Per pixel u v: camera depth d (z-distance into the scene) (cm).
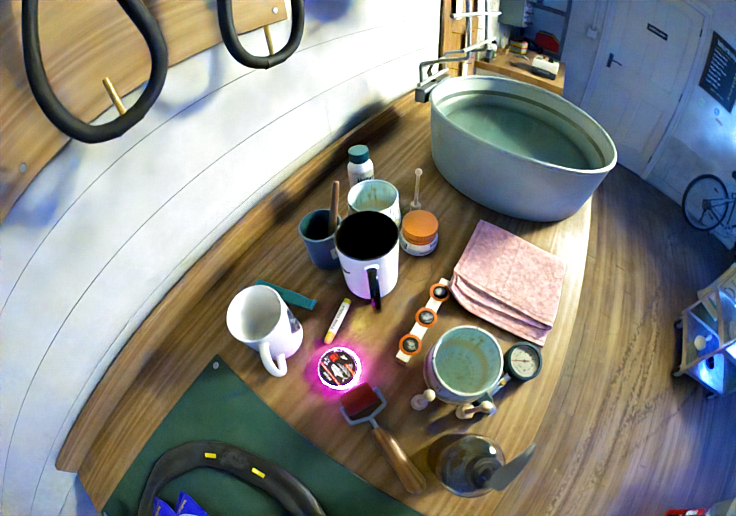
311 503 25.3
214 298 45.3
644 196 173.5
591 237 151.6
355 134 62.7
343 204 56.0
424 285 44.1
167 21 18.6
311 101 49.3
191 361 38.5
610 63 139.0
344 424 32.8
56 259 20.5
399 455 28.0
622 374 99.3
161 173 31.4
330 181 60.7
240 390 35.5
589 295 128.5
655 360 97.5
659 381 89.8
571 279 42.0
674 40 71.0
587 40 138.8
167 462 27.1
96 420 28.1
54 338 21.6
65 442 21.3
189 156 34.2
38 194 15.5
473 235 47.1
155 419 32.2
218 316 43.2
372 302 34.4
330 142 60.7
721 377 60.9
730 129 68.9
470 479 17.0
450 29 74.4
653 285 124.5
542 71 98.3
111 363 32.7
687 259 130.3
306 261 48.5
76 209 21.5
